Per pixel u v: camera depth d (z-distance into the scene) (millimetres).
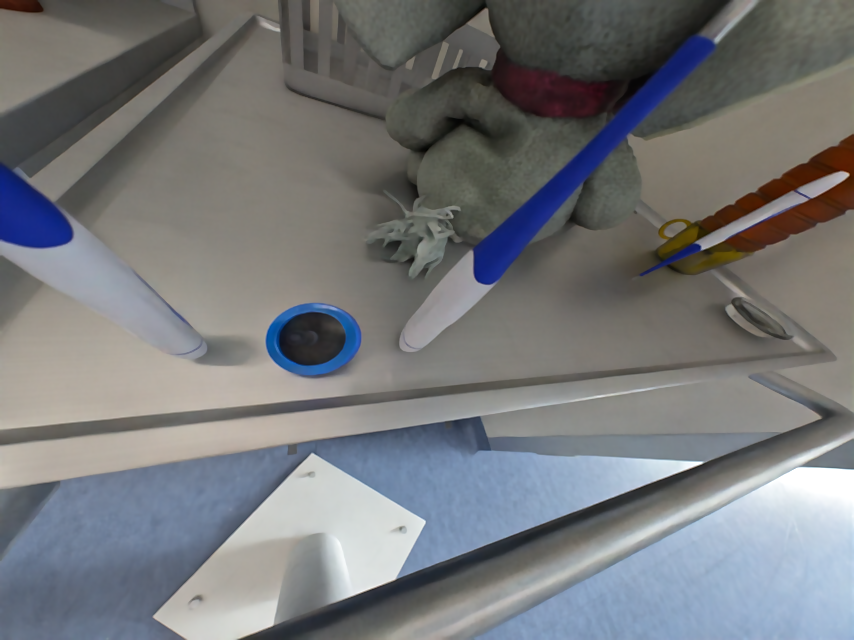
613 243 302
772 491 1311
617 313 207
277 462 770
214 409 86
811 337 281
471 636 81
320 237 154
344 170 211
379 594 83
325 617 77
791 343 283
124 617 537
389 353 120
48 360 81
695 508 130
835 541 1240
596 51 96
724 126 402
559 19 90
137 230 119
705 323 246
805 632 940
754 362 204
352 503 756
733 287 332
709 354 212
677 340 210
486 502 877
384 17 112
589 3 84
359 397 103
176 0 418
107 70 257
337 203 180
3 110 175
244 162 176
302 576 489
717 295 303
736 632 871
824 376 318
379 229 156
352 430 85
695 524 1067
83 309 92
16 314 85
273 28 415
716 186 409
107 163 129
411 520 775
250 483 723
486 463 957
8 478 58
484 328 150
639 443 494
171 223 127
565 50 99
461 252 191
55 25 266
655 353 188
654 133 108
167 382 87
